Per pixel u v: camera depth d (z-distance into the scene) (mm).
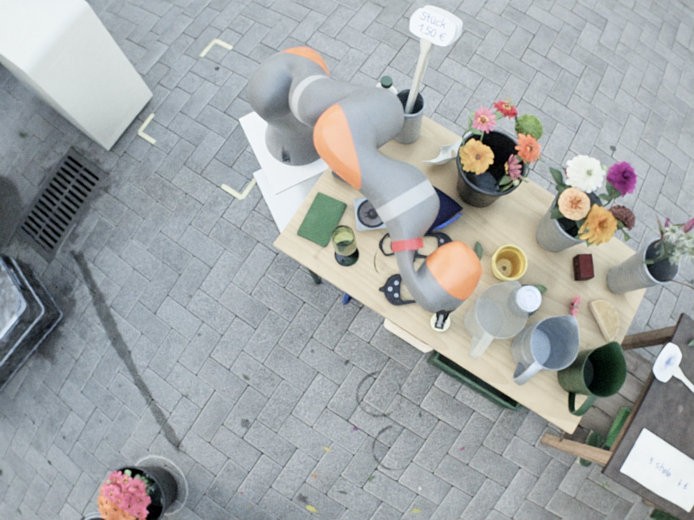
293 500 2130
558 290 1536
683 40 2545
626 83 2486
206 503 2140
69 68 1900
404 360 2243
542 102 2477
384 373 2234
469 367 1503
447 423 2176
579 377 1284
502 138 1443
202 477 2168
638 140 2408
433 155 1651
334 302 2317
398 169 1130
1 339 2006
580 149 2411
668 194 2337
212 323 2321
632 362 1943
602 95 2473
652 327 2201
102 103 2233
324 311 2307
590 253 1504
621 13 2594
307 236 1605
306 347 2278
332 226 1608
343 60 2580
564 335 1375
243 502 2136
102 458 2202
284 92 1410
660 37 2551
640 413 1376
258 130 1843
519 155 1231
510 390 1480
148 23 2723
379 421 2191
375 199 1153
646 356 2171
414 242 1142
